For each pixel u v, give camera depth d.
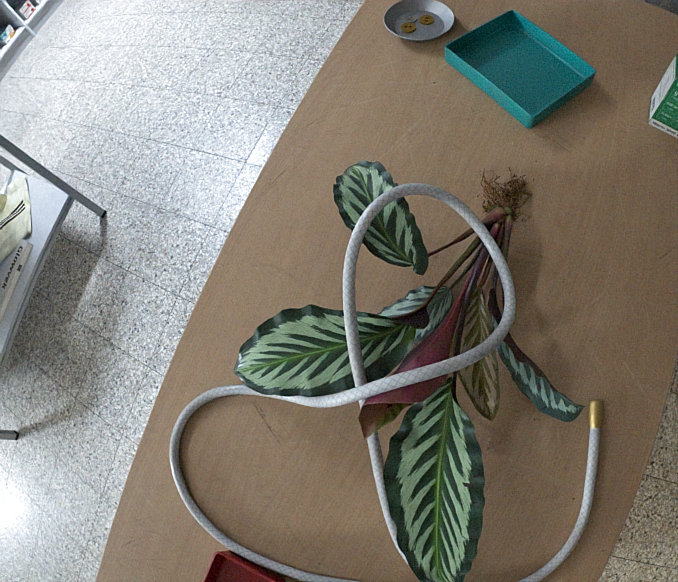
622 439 0.444
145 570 0.482
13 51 2.472
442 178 0.583
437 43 0.660
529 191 0.558
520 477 0.455
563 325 0.500
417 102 0.628
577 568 0.404
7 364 1.652
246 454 0.516
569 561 0.409
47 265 1.766
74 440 1.482
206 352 0.564
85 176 1.882
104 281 1.670
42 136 2.080
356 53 0.679
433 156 0.595
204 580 0.442
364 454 0.495
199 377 0.556
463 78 0.630
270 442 0.516
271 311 0.566
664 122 0.533
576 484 0.439
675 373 1.202
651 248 0.505
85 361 1.577
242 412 0.533
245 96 1.831
